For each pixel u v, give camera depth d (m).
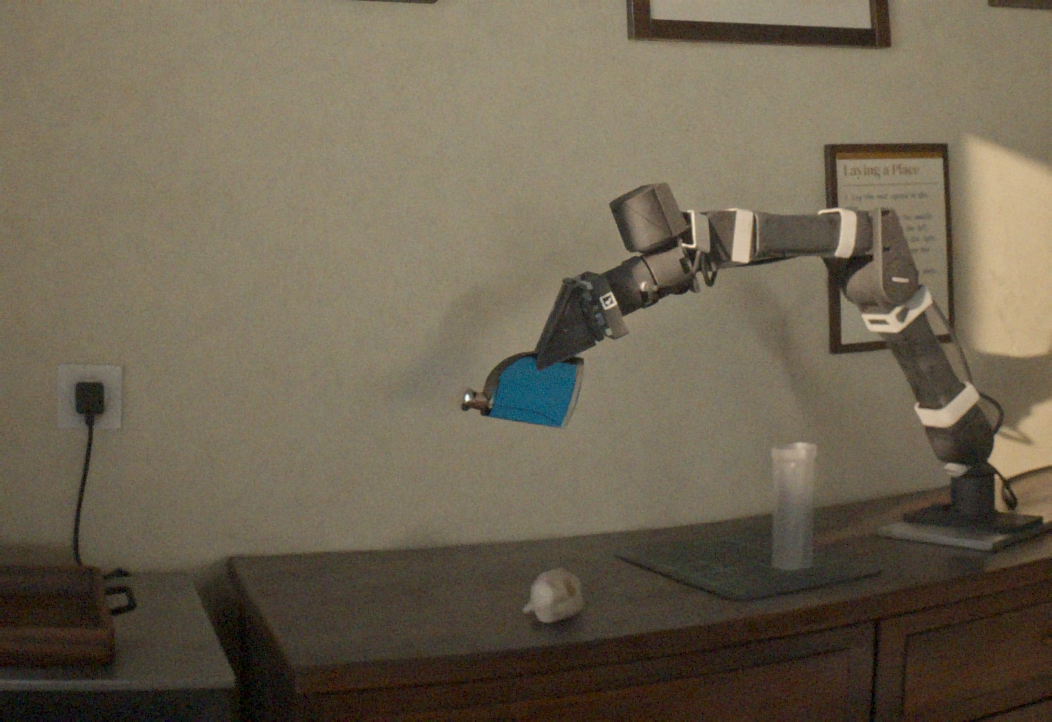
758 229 1.447
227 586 1.566
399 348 1.681
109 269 1.617
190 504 1.578
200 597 1.555
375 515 1.628
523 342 1.720
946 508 1.538
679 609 1.259
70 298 1.599
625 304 1.405
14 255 1.593
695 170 1.828
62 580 1.384
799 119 1.884
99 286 1.610
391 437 1.654
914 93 1.943
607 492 1.704
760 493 1.753
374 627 1.236
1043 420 1.889
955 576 1.274
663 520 1.713
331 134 1.719
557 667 1.151
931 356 1.485
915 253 1.872
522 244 1.748
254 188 1.681
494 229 1.743
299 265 1.674
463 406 1.385
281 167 1.695
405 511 1.638
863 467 1.798
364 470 1.637
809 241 1.466
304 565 1.517
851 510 1.703
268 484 1.606
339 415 1.645
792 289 1.827
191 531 1.571
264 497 1.601
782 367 1.800
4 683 1.070
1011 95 1.990
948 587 1.261
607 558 1.520
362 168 1.719
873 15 1.930
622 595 1.333
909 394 1.840
